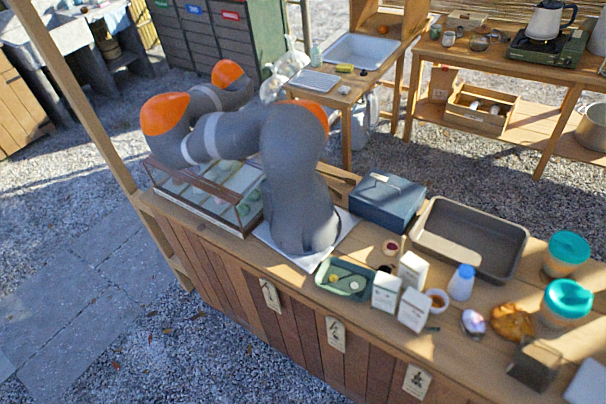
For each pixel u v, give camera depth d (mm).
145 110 1086
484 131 2455
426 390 1041
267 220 1288
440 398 1078
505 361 907
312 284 1114
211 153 1055
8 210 2816
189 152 1097
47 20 3394
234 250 1235
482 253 1118
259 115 1014
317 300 1095
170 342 1945
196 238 1433
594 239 2084
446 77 2603
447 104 2497
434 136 2859
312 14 4804
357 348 1204
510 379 879
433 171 2601
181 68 4029
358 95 2058
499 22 2421
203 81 3880
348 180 1377
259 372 1794
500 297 1021
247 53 3299
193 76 3980
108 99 3834
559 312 872
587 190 2327
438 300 1006
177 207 1405
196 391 1778
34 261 2431
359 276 1109
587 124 2193
